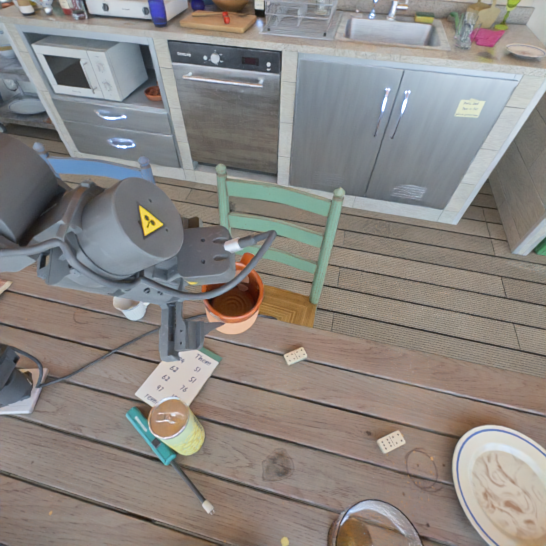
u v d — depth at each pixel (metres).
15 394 0.577
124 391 0.621
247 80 1.633
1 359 0.508
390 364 0.661
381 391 0.627
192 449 0.529
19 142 0.214
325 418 0.594
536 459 0.542
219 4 1.710
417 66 1.418
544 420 0.597
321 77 1.528
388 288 1.706
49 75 1.883
